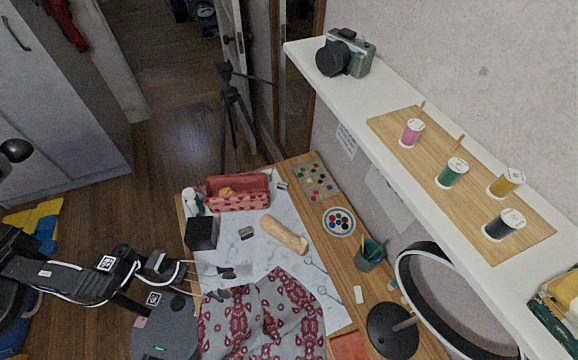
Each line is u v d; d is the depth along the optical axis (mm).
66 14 1508
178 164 2106
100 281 591
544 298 305
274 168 1142
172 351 1223
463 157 451
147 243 1704
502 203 396
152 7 3921
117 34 3399
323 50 562
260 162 2132
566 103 360
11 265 610
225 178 992
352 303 821
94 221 1792
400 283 594
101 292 581
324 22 857
